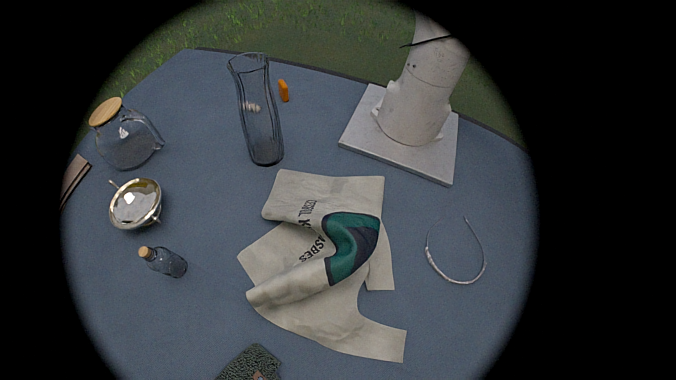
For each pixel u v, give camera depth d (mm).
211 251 382
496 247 377
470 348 304
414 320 329
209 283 358
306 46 2164
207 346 316
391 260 372
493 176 451
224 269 368
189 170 462
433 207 416
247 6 2907
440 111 400
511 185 441
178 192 438
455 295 343
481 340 308
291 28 2398
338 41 2224
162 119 542
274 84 593
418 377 292
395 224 401
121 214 388
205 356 309
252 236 394
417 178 447
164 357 307
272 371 278
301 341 320
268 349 315
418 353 307
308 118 527
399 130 454
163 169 465
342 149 482
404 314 333
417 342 314
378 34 2347
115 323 325
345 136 480
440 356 303
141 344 313
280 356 311
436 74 329
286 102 555
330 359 308
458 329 319
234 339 321
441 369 295
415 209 415
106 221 411
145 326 326
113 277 360
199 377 296
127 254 380
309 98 562
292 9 2750
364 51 2123
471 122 535
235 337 322
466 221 400
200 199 429
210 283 358
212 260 375
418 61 335
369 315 334
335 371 301
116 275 362
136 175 461
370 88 561
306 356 310
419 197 426
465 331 317
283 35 2304
